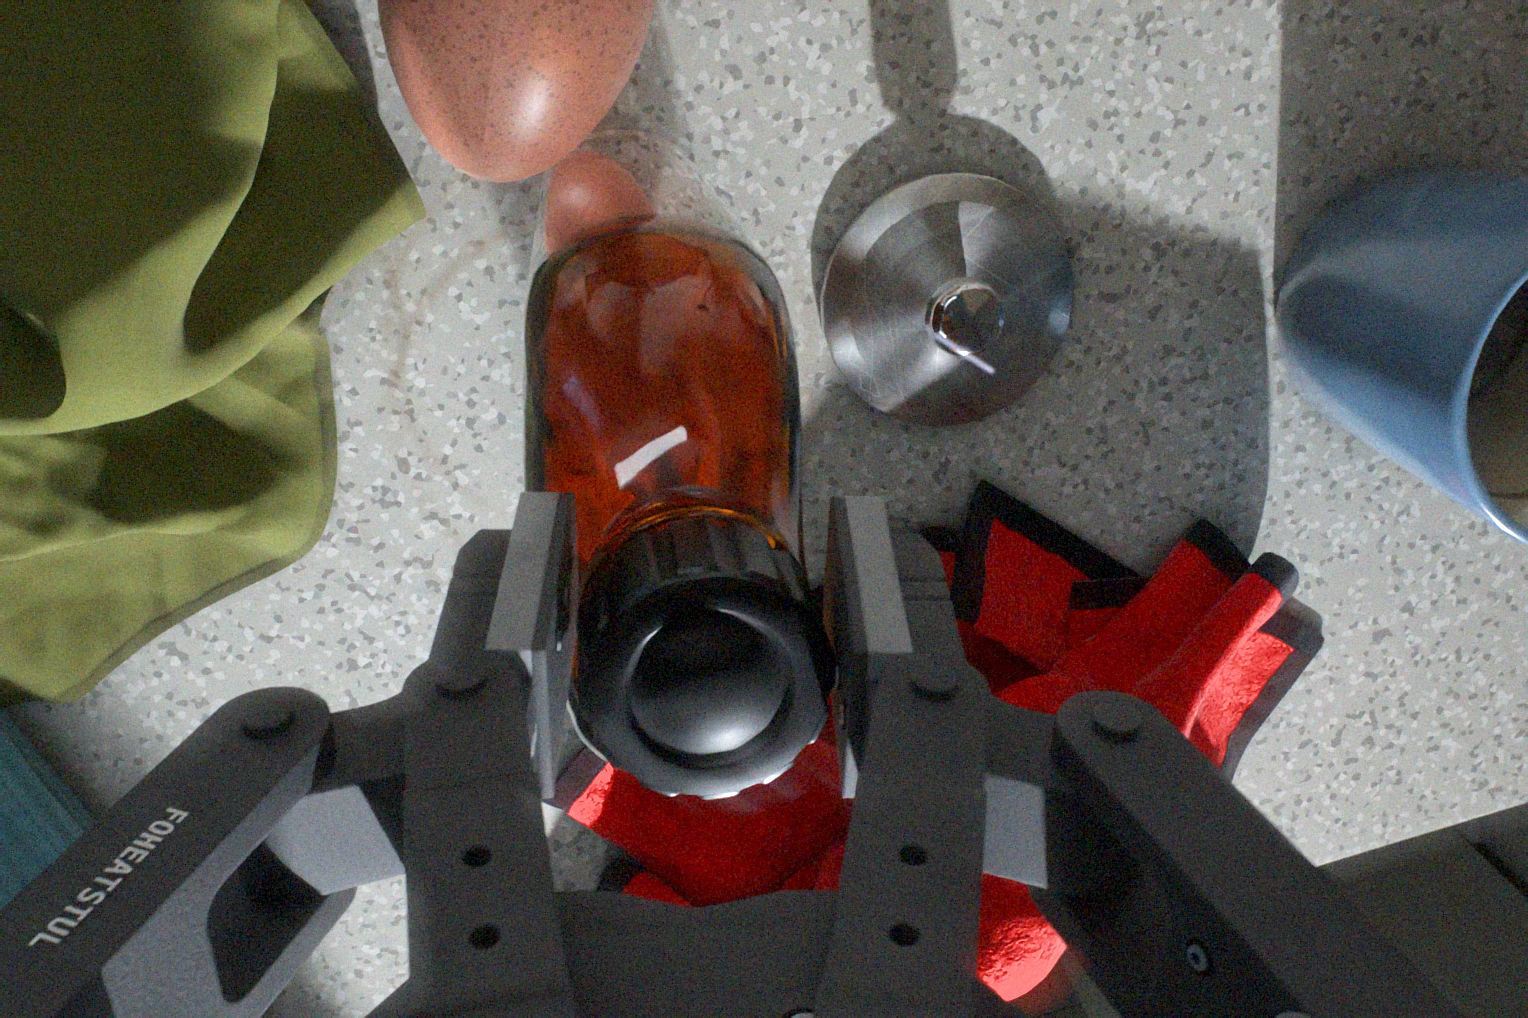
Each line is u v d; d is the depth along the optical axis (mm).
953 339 356
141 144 318
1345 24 369
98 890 124
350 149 334
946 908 120
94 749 391
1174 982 136
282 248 337
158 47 320
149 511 353
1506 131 385
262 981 141
